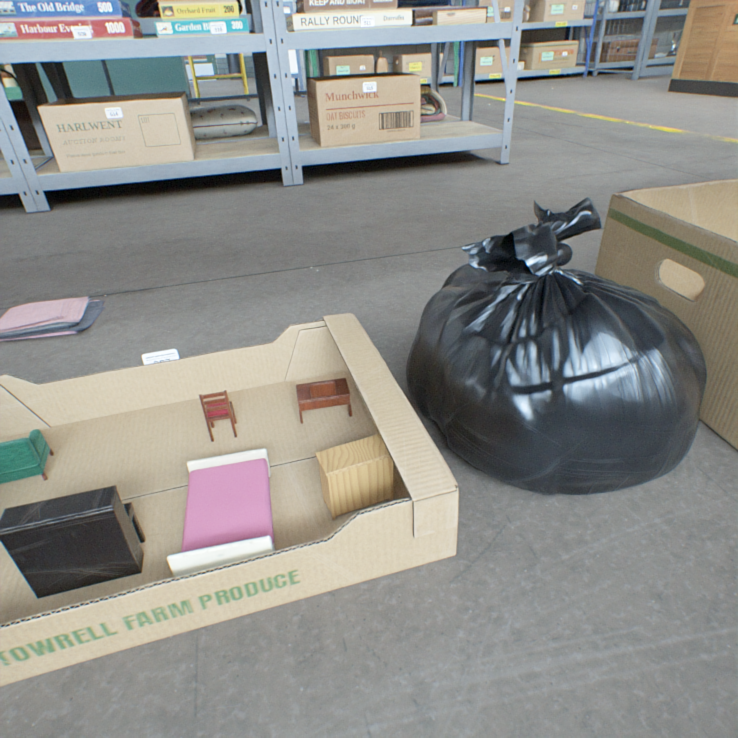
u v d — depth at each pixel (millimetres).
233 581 474
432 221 1543
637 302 573
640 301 578
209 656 474
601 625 482
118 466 689
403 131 2038
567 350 538
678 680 440
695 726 411
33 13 1609
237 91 6198
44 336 1023
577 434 542
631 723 414
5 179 1757
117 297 1173
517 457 576
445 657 464
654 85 4603
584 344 536
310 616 503
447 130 2216
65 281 1269
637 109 3379
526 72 5542
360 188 1920
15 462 645
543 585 519
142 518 610
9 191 1778
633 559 540
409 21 1843
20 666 453
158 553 567
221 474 613
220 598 481
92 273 1307
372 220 1577
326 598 518
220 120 2245
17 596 530
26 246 1514
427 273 1209
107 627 459
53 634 444
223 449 708
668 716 418
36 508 493
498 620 491
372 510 482
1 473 648
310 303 1099
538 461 567
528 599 507
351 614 502
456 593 516
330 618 500
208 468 623
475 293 652
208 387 811
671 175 1887
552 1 5306
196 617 486
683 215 885
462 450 631
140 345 977
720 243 644
